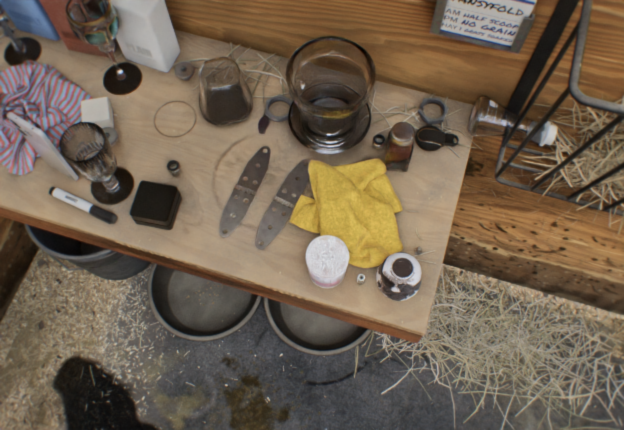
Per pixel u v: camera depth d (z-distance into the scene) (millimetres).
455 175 1149
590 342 1880
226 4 1171
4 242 1827
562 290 1880
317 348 1833
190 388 1840
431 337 1892
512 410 1805
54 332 1913
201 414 1810
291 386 1839
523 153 1306
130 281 1973
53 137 1178
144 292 1958
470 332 1892
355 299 1058
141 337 1901
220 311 1923
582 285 1805
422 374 1848
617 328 1892
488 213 1589
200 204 1131
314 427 1792
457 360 1860
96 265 1761
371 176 1123
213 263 1086
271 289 1080
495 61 1085
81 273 1988
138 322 1920
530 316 1910
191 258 1090
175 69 1216
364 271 1077
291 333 1880
